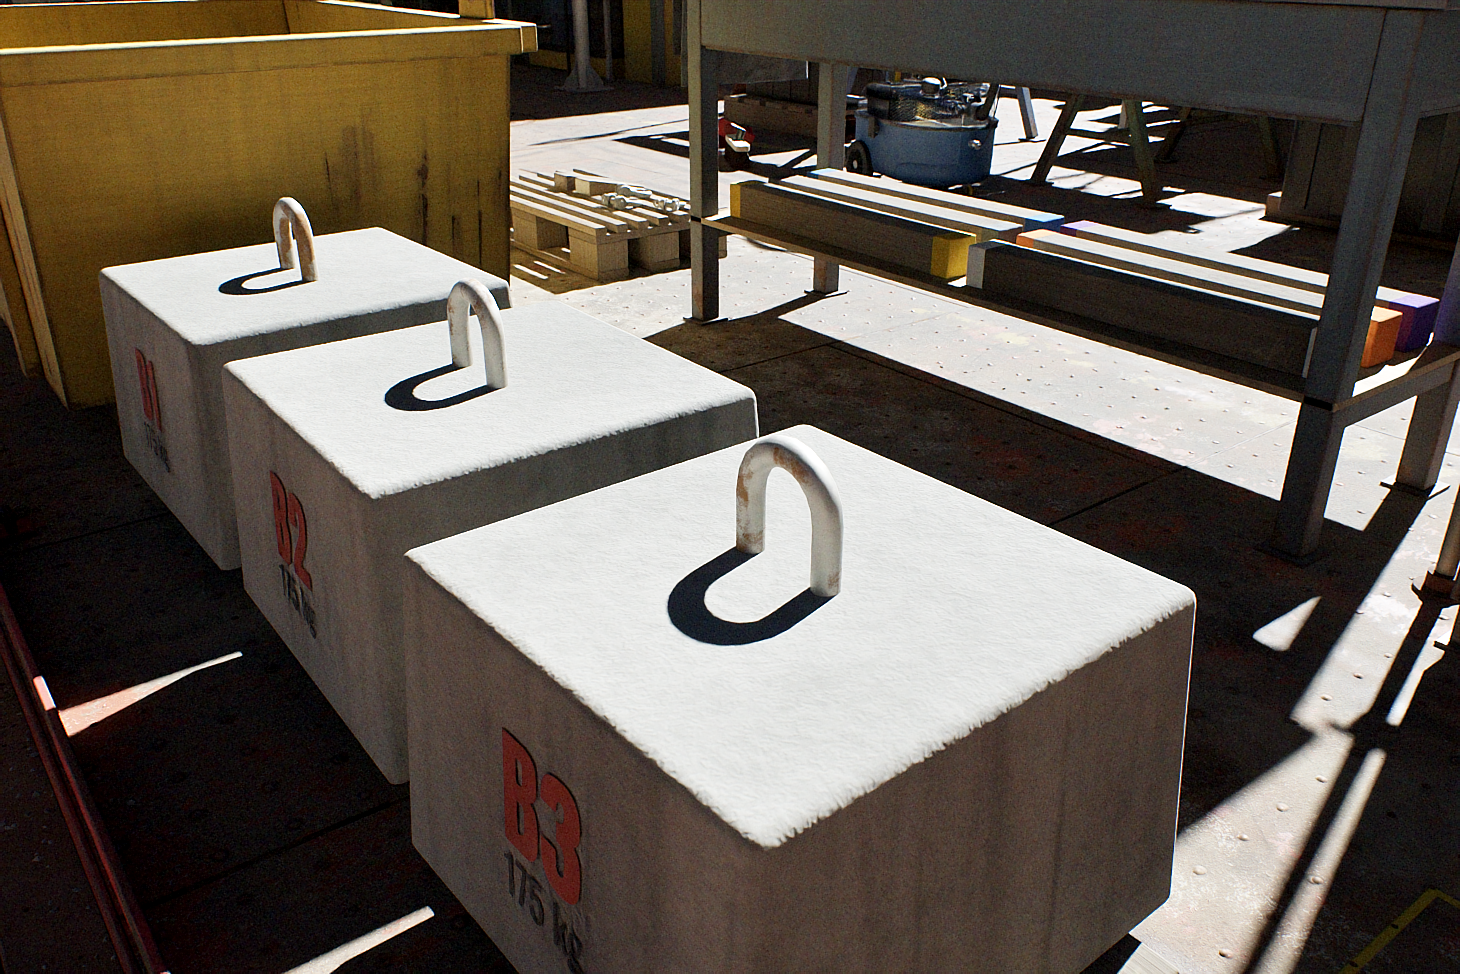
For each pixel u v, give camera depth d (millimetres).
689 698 796
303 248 1717
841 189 2681
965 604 907
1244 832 1255
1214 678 1512
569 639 862
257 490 1389
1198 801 1299
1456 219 3283
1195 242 3616
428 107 2204
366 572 1122
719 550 986
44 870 1345
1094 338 1977
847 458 1157
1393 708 1454
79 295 1995
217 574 1759
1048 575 947
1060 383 2495
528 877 920
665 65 7179
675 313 2955
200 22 3000
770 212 2657
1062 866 908
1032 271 2109
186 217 2038
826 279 3070
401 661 1161
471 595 920
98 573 1762
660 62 7065
